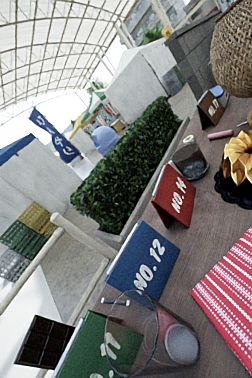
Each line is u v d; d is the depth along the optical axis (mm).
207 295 253
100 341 242
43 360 250
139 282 305
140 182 1314
